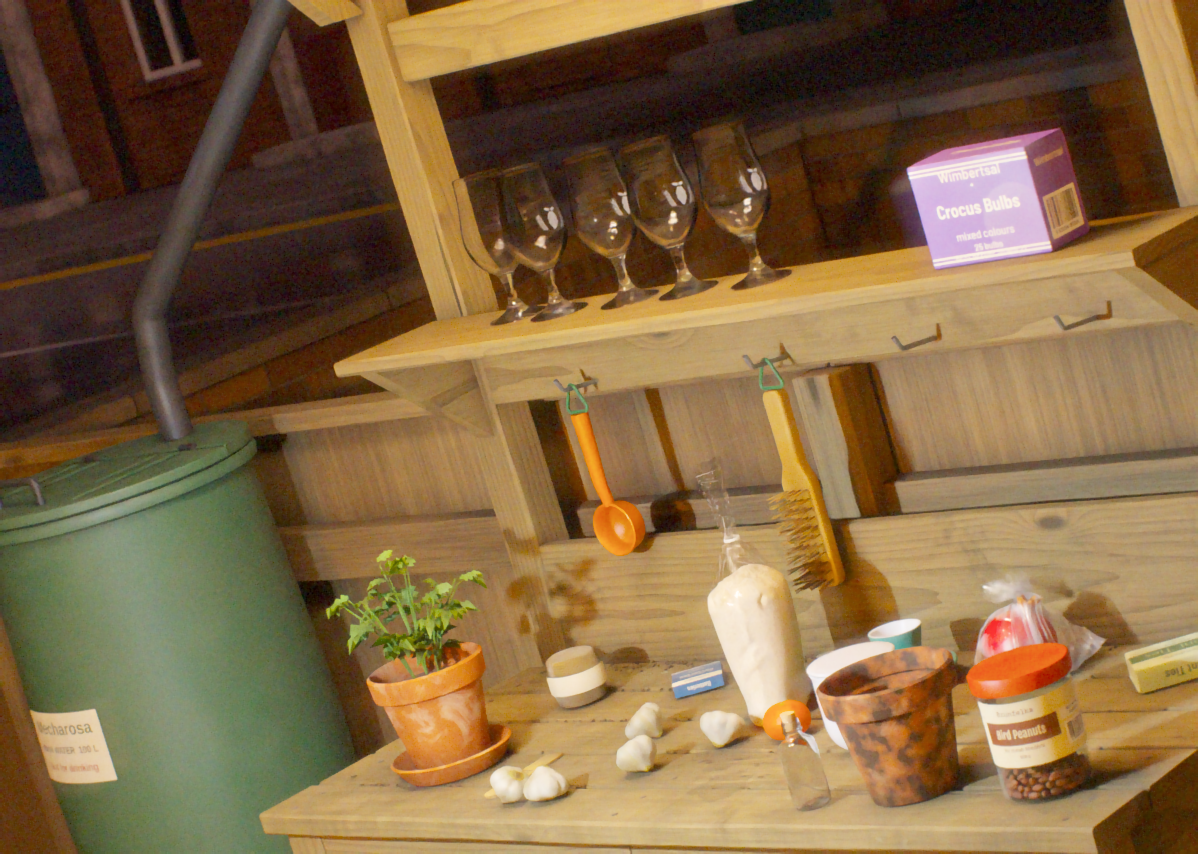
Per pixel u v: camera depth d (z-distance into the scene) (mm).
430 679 3556
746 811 3166
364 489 4365
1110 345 3404
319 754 4191
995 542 3426
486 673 4321
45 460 4824
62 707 4126
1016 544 3407
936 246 3151
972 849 2921
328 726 4221
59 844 5139
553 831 3332
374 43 3833
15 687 5104
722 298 3399
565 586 3932
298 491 4471
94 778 4125
